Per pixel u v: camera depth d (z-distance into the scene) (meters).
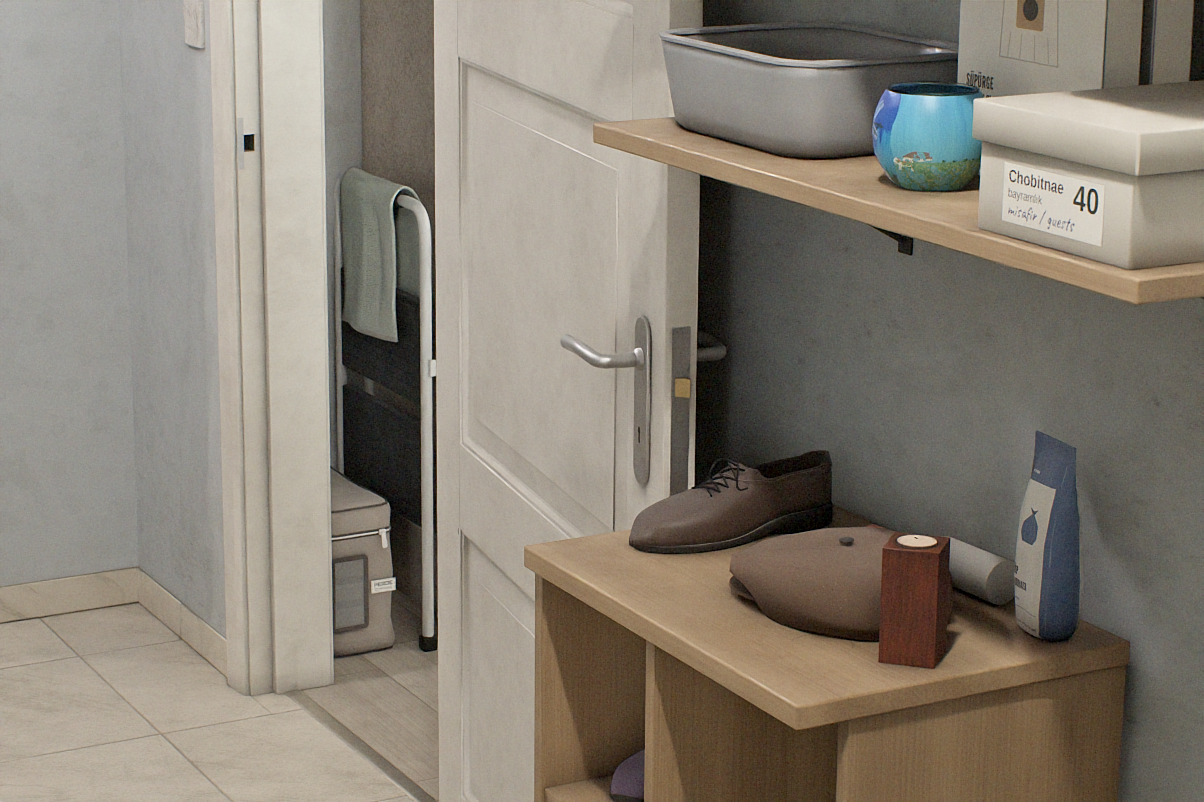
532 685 3.687
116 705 4.972
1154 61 2.489
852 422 3.145
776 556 2.759
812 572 2.713
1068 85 2.495
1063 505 2.667
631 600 2.821
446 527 4.017
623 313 3.247
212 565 5.127
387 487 5.345
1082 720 2.711
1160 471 2.672
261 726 4.878
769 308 3.277
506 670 3.796
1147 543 2.702
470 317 3.855
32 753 4.745
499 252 3.678
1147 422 2.681
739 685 2.618
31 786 4.602
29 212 5.243
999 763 2.672
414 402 5.186
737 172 2.673
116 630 5.369
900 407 3.056
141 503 5.456
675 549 2.971
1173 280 2.177
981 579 2.803
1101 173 2.204
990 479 2.921
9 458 5.336
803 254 3.197
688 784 2.845
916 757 2.620
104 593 5.489
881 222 2.464
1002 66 2.568
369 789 4.602
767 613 2.766
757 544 2.883
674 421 3.127
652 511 2.995
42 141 5.224
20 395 5.317
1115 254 2.201
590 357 3.152
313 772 4.672
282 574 4.981
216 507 5.072
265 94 4.756
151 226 5.214
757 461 3.342
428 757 4.742
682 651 2.710
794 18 3.157
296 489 4.956
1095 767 2.734
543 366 3.536
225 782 4.626
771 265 3.262
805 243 3.190
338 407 5.509
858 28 2.937
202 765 4.698
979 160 2.524
